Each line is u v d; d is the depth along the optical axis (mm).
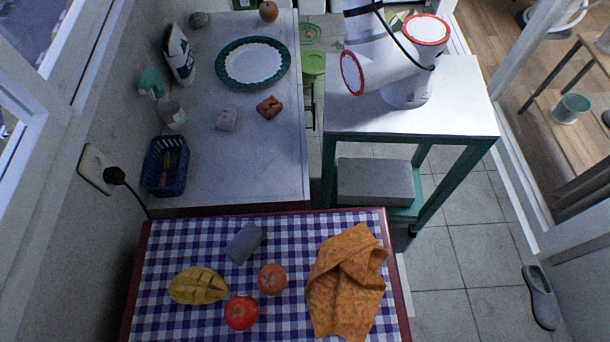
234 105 1111
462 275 1516
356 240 719
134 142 890
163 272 713
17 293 502
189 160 1003
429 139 908
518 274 1510
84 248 665
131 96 888
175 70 1090
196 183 961
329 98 959
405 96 898
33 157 564
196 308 673
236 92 1141
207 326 655
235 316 610
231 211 966
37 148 574
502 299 1458
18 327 505
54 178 596
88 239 679
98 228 714
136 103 913
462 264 1542
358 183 1419
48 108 605
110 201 764
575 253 1319
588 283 1271
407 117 914
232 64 1197
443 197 1214
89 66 746
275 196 931
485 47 2293
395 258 716
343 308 646
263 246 734
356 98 956
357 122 911
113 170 732
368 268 699
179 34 1068
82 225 663
